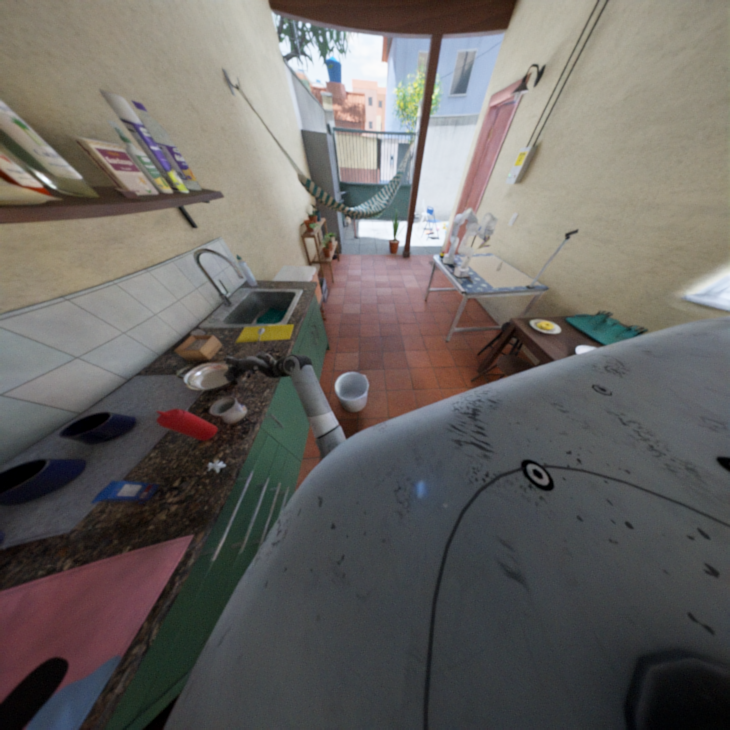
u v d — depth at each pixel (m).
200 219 1.293
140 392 0.852
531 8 2.731
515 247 2.535
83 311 0.809
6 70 0.810
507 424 0.079
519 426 0.079
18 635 0.501
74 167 0.866
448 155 6.570
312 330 1.628
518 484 0.065
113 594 0.513
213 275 1.321
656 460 0.074
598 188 1.789
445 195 7.243
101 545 0.564
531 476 0.067
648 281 1.495
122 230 0.940
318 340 1.812
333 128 5.979
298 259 2.902
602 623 0.051
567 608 0.051
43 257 0.767
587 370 0.103
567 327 1.538
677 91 1.533
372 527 0.056
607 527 0.061
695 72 1.493
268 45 2.669
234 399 0.724
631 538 0.060
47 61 0.890
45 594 0.528
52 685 0.464
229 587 0.731
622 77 1.789
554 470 0.069
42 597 0.526
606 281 1.681
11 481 0.630
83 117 0.924
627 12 1.856
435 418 0.081
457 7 2.941
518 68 2.784
